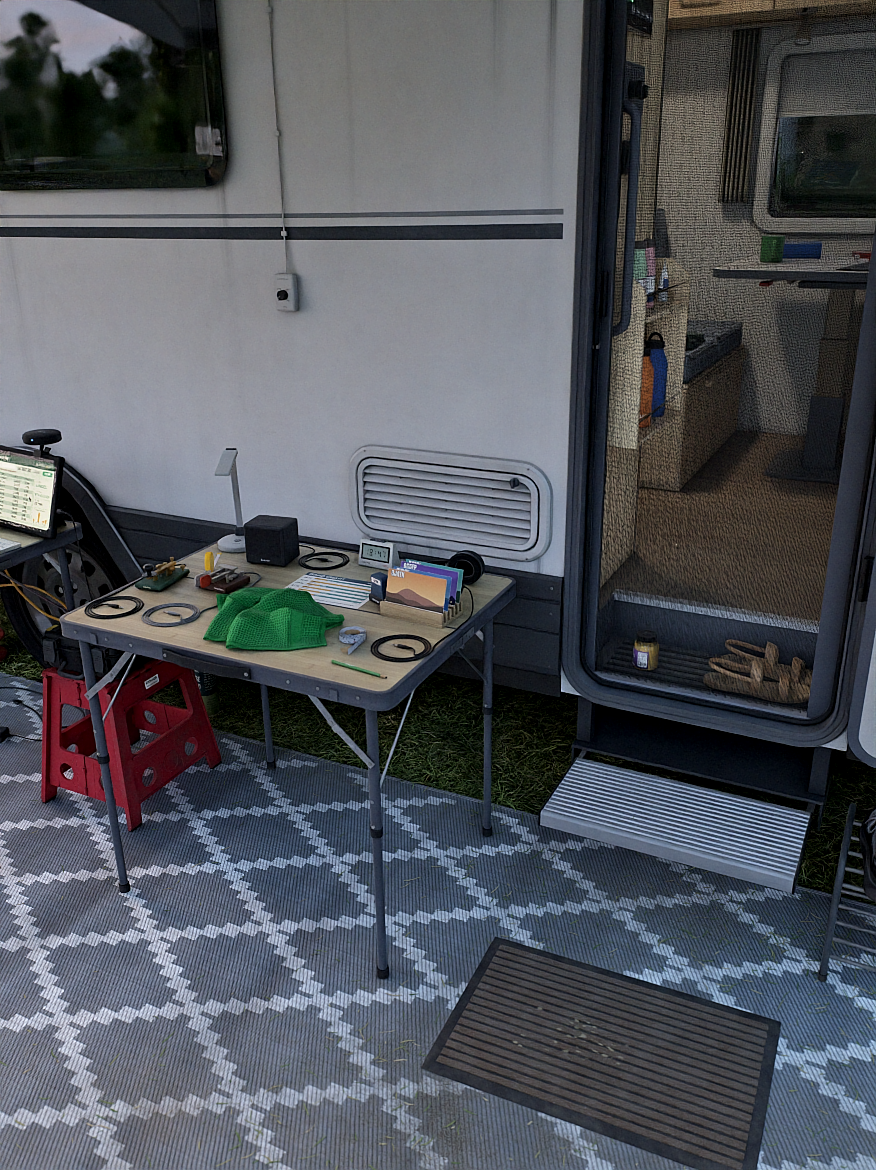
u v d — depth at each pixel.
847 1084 1.796
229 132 2.256
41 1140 1.711
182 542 2.731
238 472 2.581
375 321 2.255
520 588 2.306
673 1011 1.954
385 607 2.060
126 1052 1.881
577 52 1.872
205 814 2.598
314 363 2.365
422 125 2.052
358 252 2.215
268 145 2.224
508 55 1.929
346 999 1.999
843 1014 1.946
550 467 2.185
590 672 2.346
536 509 2.220
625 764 2.796
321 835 2.504
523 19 1.895
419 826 2.535
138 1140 1.708
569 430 2.129
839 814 2.570
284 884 2.330
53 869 2.395
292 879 2.346
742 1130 1.706
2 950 2.139
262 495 2.572
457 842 2.472
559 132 1.936
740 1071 1.818
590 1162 1.659
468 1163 1.660
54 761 2.609
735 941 2.137
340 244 2.228
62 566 2.690
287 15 2.101
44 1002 2.002
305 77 2.130
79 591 3.118
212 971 2.075
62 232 2.569
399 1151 1.681
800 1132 1.706
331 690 1.791
